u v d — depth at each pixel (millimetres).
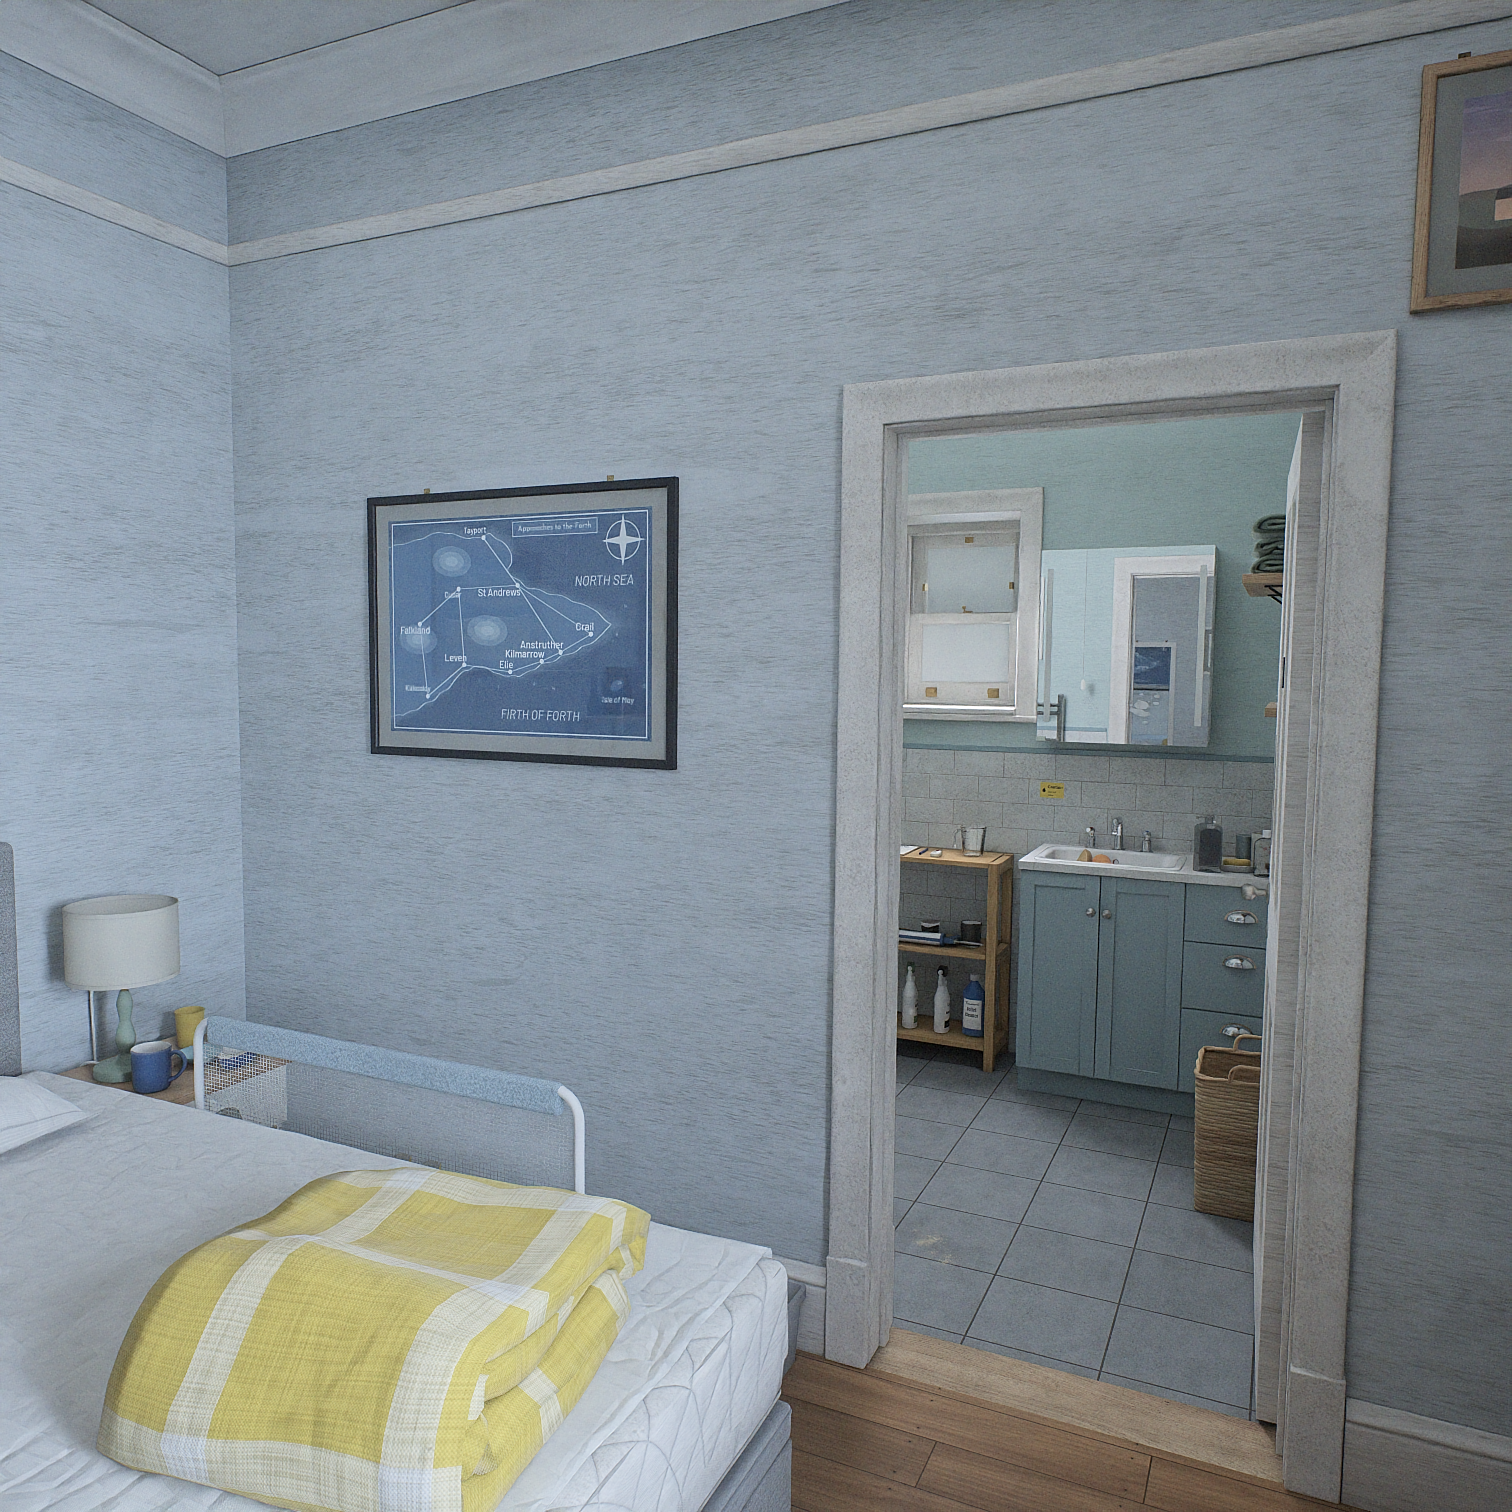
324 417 3055
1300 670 2238
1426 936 2040
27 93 2655
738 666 2582
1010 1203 3329
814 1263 2597
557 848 2824
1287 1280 2237
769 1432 1779
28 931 2740
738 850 2612
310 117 2985
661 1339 1608
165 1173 2113
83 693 2840
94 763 2874
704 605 2609
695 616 2620
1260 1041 3829
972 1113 4000
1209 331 2127
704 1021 2679
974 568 4960
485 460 2841
